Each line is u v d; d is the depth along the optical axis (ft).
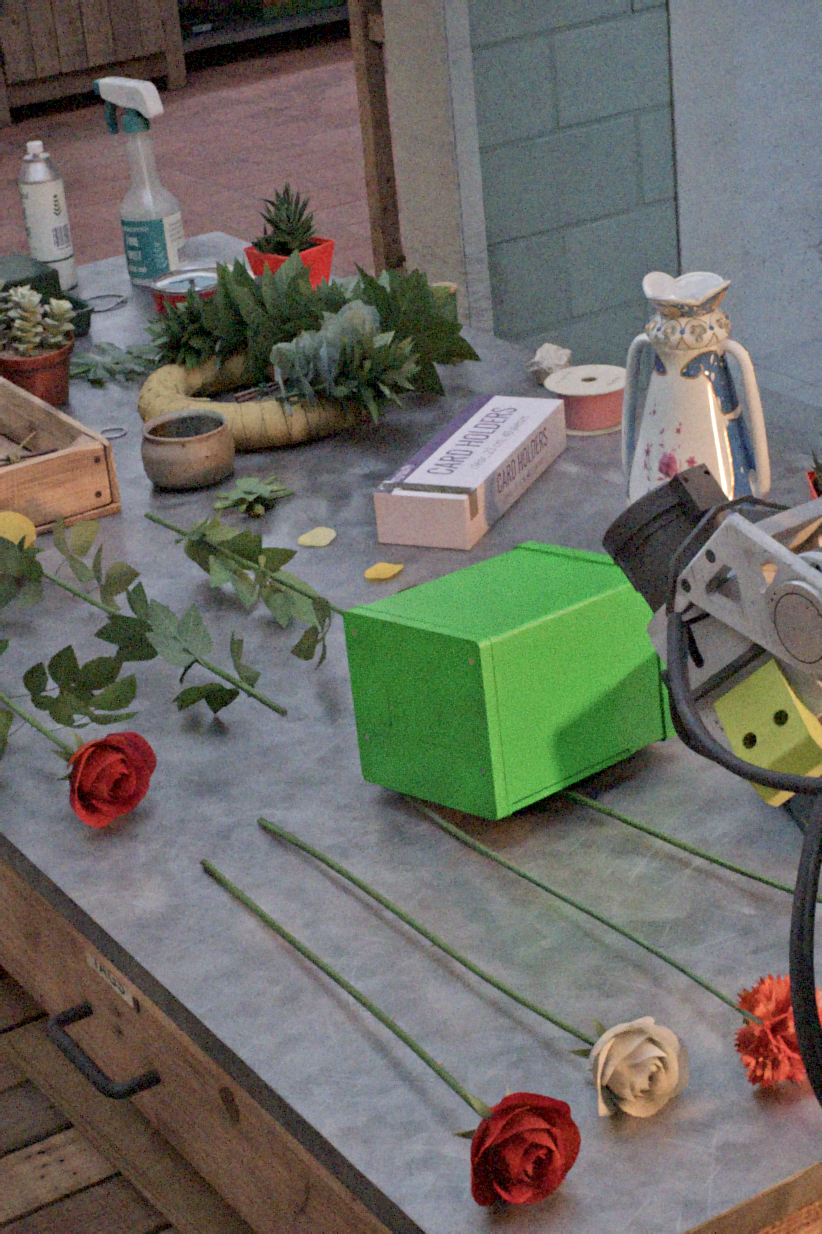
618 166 16.161
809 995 2.886
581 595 5.512
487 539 7.103
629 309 16.597
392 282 8.309
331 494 7.549
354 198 22.490
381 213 17.545
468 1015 4.856
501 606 5.498
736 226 16.847
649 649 5.654
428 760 5.508
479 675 5.287
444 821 5.536
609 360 16.637
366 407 7.855
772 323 17.346
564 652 5.454
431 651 5.387
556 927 5.127
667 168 16.393
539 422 7.498
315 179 23.284
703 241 16.726
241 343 8.481
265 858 5.507
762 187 16.901
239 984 5.036
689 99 16.277
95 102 27.491
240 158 24.367
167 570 7.108
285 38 29.953
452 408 8.176
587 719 5.543
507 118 15.554
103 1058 5.810
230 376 8.506
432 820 5.597
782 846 5.348
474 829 5.541
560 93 15.718
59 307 8.472
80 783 5.654
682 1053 4.546
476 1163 4.233
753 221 16.952
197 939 5.214
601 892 5.240
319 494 7.558
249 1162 5.139
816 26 16.717
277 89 27.239
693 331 6.676
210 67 28.716
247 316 8.379
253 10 29.183
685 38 16.100
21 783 5.953
